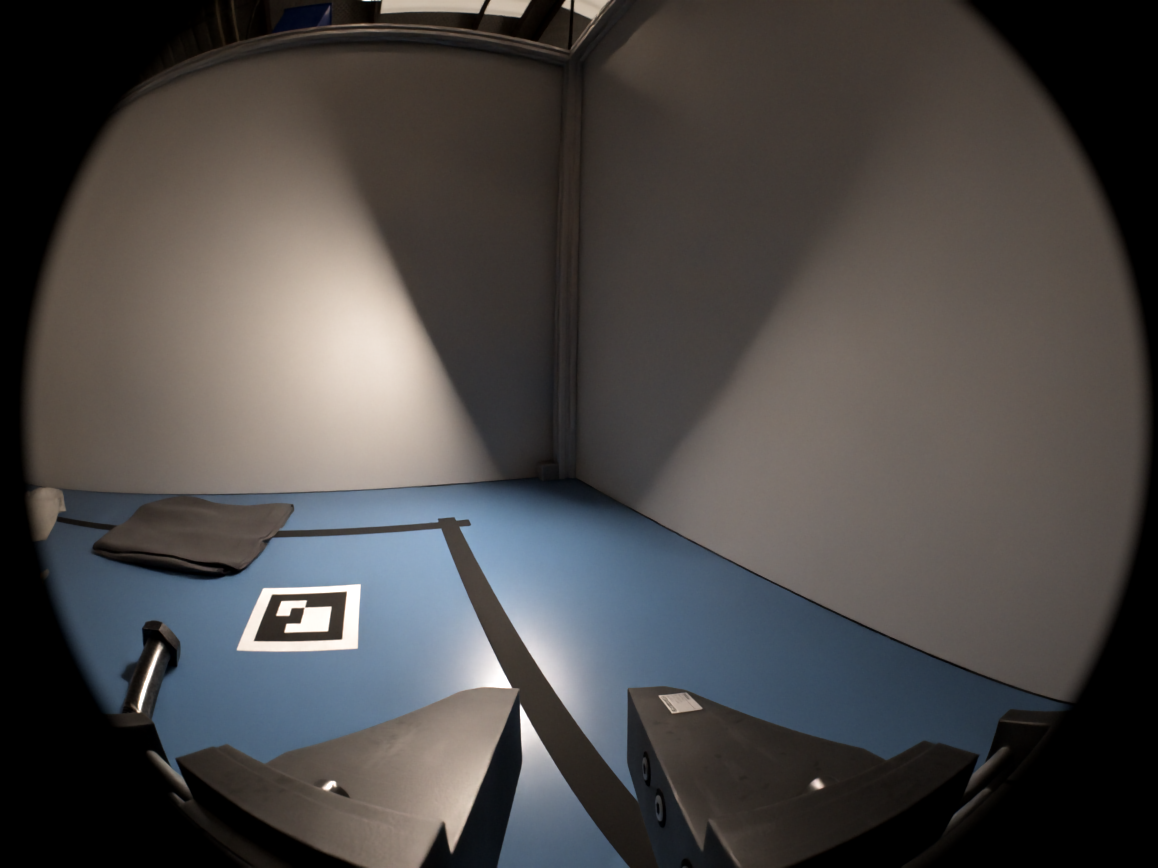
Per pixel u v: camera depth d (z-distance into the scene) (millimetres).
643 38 411
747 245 321
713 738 59
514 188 604
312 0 1847
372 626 233
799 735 53
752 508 333
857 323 235
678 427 428
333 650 197
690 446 411
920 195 171
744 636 236
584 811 111
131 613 133
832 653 201
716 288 363
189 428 410
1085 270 72
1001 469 142
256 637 183
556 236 644
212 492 434
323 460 521
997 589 133
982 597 142
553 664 216
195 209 362
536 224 629
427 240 555
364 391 541
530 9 3243
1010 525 133
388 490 560
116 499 306
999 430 144
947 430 178
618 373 539
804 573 278
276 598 236
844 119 205
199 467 422
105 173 197
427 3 2741
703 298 381
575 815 108
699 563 356
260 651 172
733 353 350
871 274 219
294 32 333
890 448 216
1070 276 84
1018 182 100
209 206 375
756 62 261
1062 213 76
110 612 114
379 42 441
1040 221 95
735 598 288
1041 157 74
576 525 459
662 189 423
